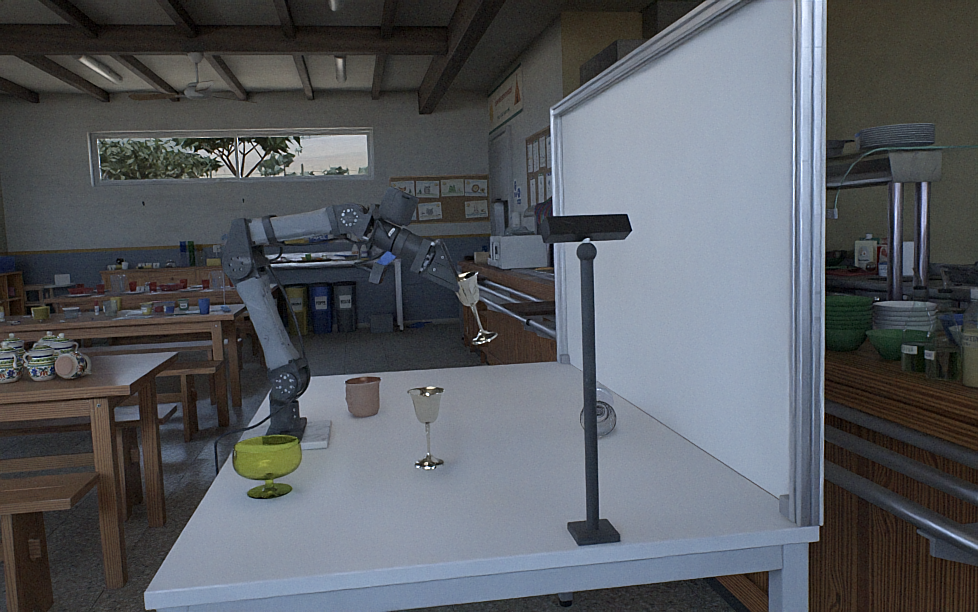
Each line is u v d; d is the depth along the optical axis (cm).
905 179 207.2
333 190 976.7
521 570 102.5
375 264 157.3
